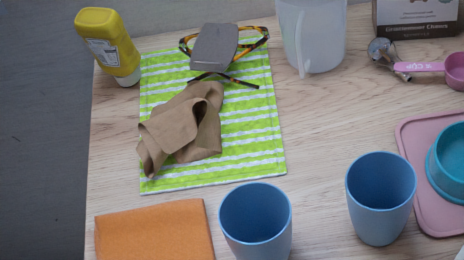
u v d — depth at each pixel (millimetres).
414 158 951
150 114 1026
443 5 1027
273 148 994
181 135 992
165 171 996
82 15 1015
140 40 1172
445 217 889
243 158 991
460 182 871
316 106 1034
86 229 959
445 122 980
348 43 1102
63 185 1511
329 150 984
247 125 1025
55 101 1293
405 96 1023
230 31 1074
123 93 1104
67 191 1531
